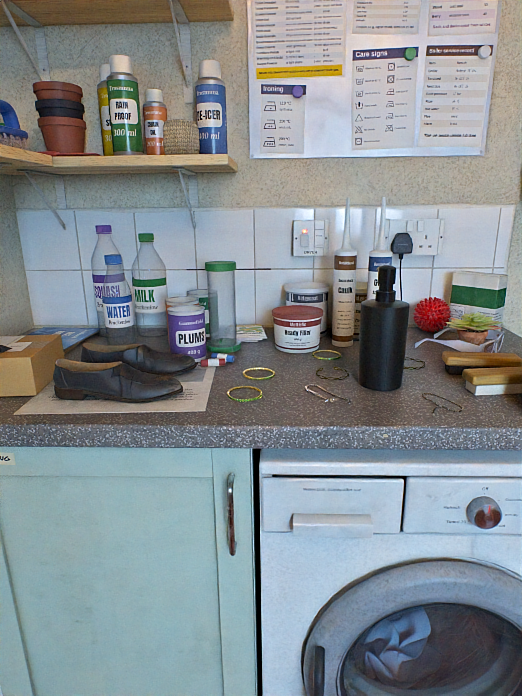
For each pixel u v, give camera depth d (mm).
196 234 1190
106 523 782
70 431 695
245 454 726
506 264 1185
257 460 909
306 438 686
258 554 948
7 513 783
